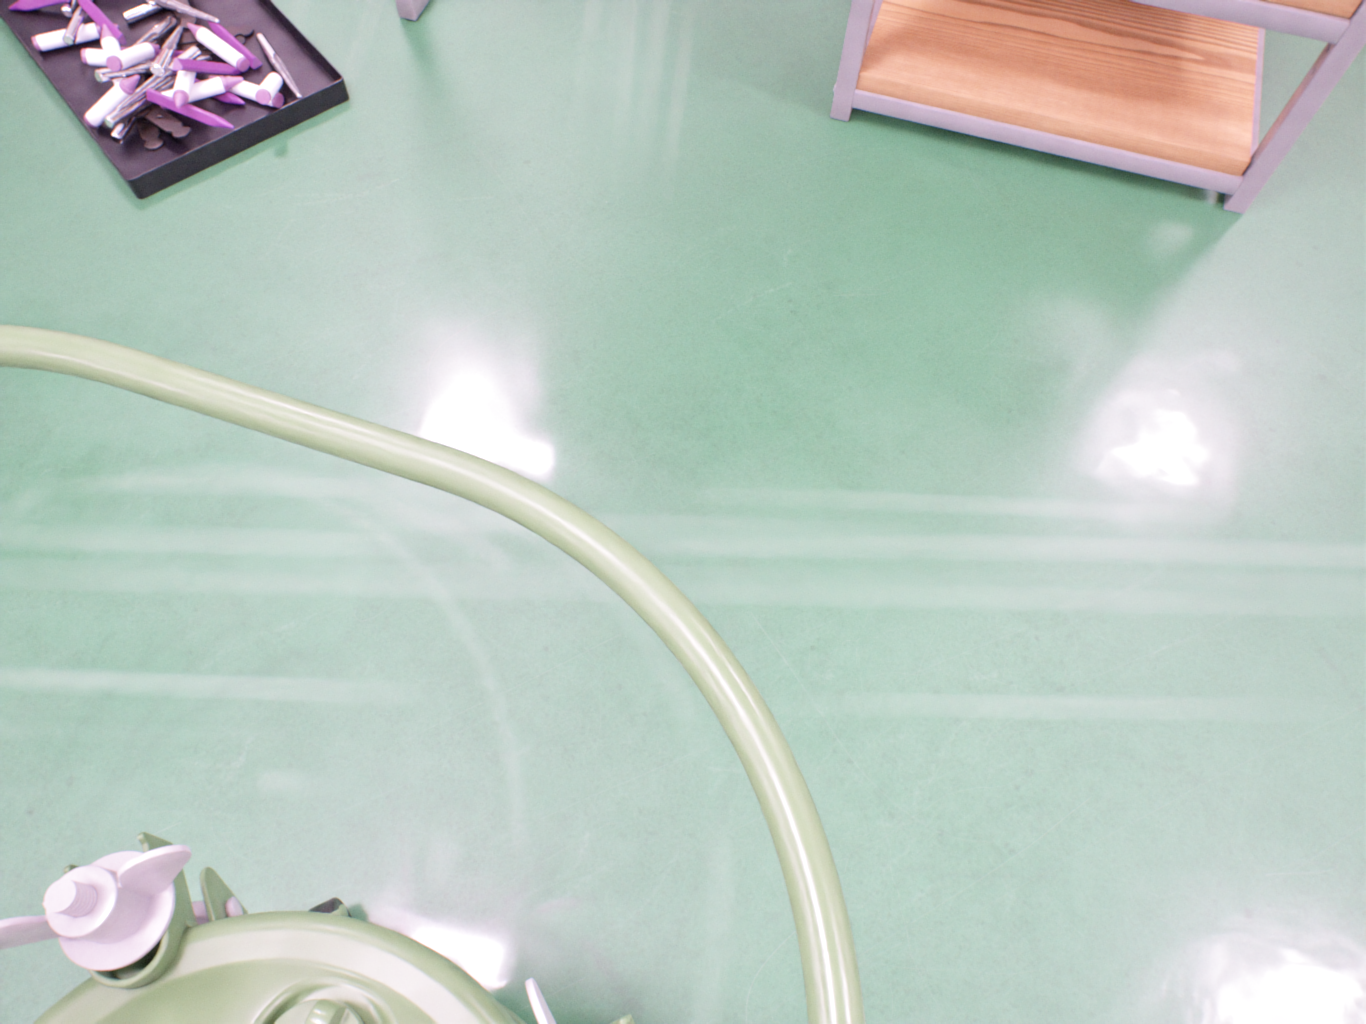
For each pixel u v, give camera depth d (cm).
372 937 42.9
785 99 119.7
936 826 80.7
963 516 93.9
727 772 82.4
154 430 96.6
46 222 108.5
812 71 122.0
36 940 40.1
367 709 84.3
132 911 40.5
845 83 113.5
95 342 23.5
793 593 90.0
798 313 104.7
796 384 100.5
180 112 111.3
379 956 42.4
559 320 103.7
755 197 112.2
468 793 81.2
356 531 92.0
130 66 111.0
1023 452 97.3
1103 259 109.0
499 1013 42.0
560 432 97.4
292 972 41.9
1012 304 105.8
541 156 114.5
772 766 19.2
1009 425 98.7
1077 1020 74.4
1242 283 107.8
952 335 103.8
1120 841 80.5
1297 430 99.1
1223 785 82.7
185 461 95.1
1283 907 78.4
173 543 91.1
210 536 91.5
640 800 81.2
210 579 89.5
